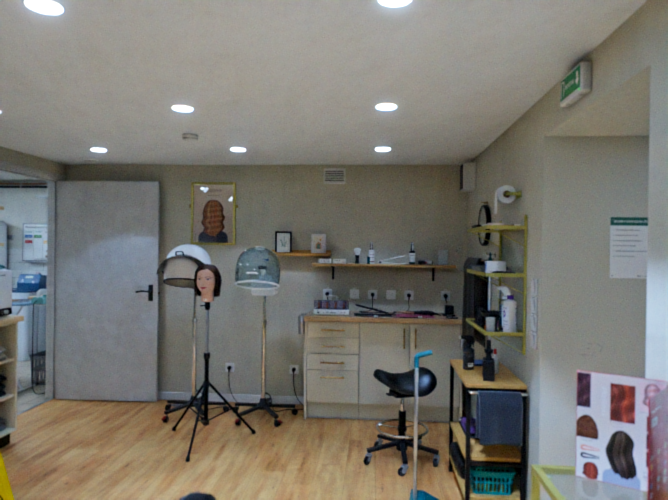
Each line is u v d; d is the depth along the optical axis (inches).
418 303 179.02
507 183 124.22
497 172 134.57
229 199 183.58
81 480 120.81
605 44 71.85
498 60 80.60
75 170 188.34
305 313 177.25
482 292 143.39
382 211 179.84
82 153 165.62
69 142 148.37
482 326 142.83
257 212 183.23
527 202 107.69
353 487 119.02
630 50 64.74
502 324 113.17
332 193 181.15
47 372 185.74
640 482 52.13
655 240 58.39
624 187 96.73
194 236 184.62
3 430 140.14
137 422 161.32
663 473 48.31
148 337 182.20
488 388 105.13
